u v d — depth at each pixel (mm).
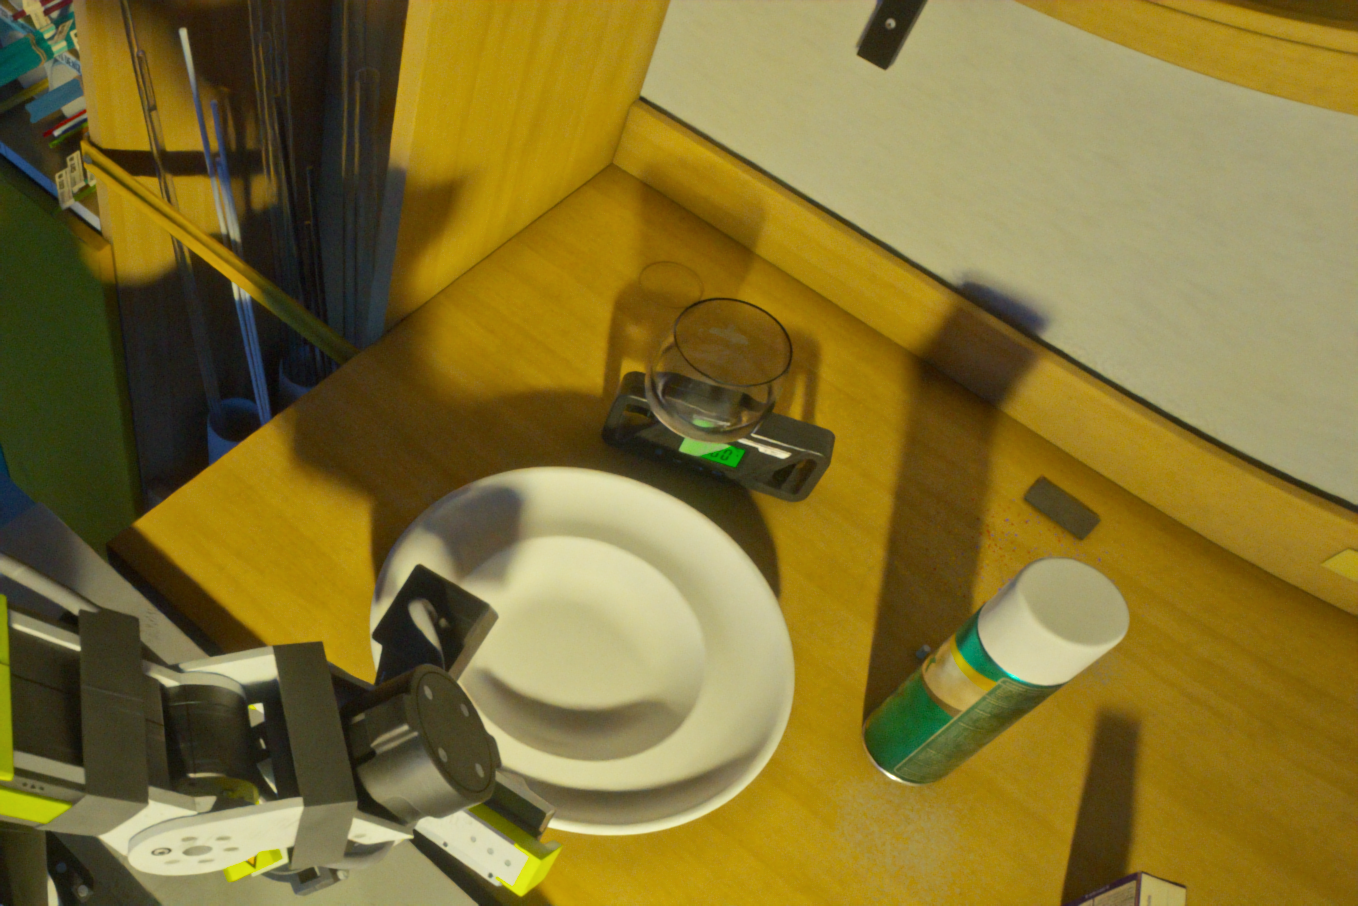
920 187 906
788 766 787
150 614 783
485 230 972
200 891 694
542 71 868
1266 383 828
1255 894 758
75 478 1650
